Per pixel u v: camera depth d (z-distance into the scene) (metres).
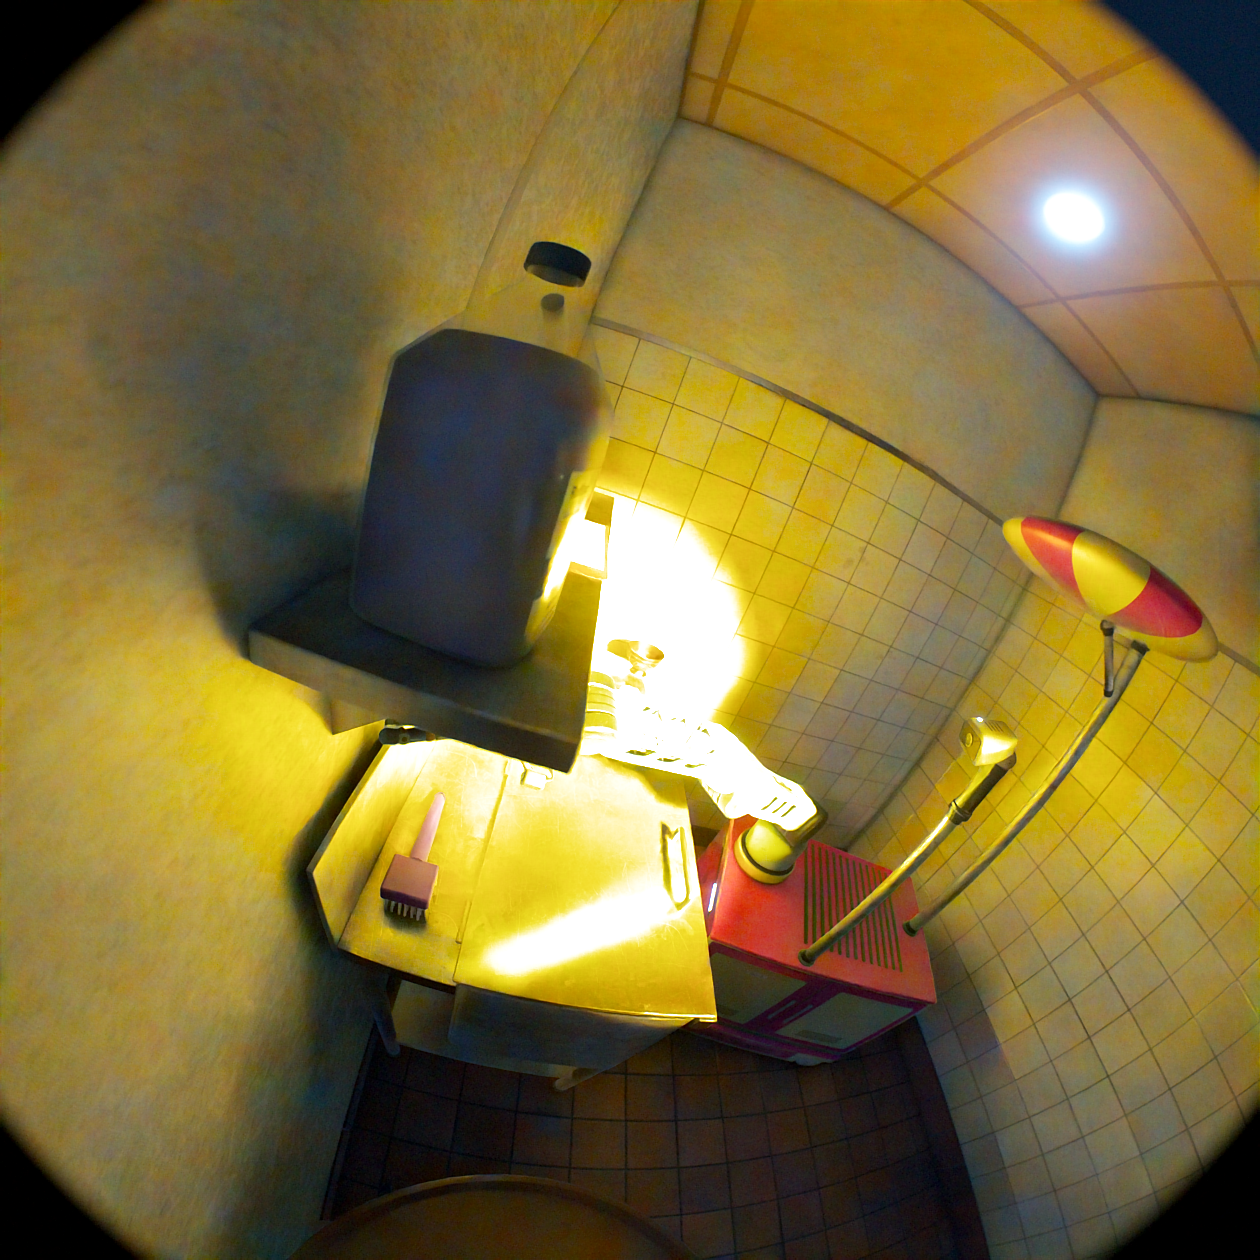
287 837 0.340
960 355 1.072
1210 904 0.371
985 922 1.104
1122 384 0.865
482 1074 0.840
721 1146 0.762
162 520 0.141
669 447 1.251
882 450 1.232
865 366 1.122
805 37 0.349
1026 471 1.220
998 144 0.392
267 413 0.191
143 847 0.148
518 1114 0.760
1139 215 0.274
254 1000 0.261
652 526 1.353
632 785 0.925
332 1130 0.440
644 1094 0.901
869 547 1.371
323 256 0.166
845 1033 0.914
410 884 0.511
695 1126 0.820
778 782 0.939
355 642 0.271
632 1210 0.252
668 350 1.129
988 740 0.587
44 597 0.081
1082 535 0.525
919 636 1.511
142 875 0.144
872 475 1.268
